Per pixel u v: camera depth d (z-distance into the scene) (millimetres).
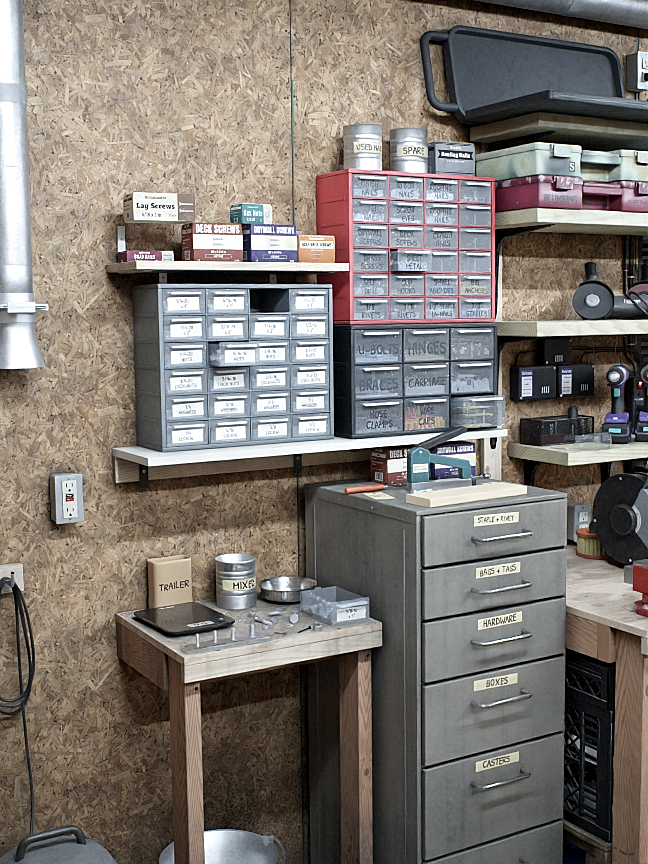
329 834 2929
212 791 2907
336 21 2900
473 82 3082
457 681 2573
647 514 3034
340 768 2737
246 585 2755
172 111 2695
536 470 3374
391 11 2982
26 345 2435
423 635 2520
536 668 2693
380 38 2971
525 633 2646
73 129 2578
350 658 2661
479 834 2647
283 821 3025
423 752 2550
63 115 2563
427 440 2757
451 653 2558
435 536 2506
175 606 2718
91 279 2630
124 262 2538
